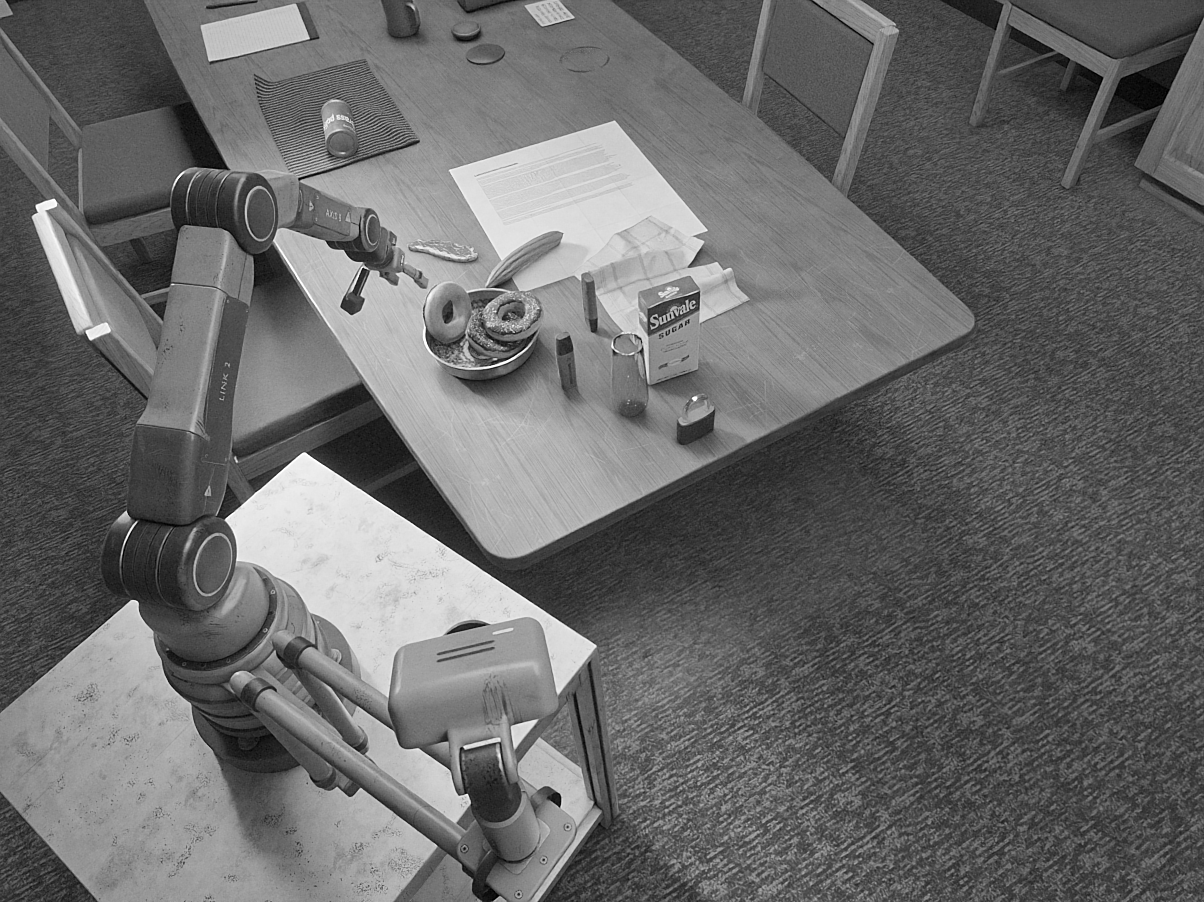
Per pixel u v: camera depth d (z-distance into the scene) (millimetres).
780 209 1755
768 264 1657
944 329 1528
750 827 1751
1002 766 1795
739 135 1920
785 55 2289
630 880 1704
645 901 1680
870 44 2031
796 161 1851
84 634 2102
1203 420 2304
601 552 2161
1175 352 2454
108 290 1750
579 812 1641
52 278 2932
